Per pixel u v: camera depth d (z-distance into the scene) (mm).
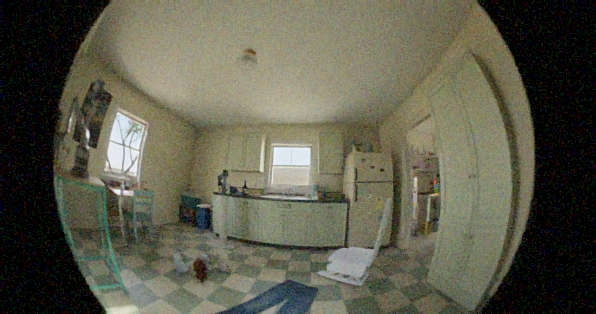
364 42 1149
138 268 644
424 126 2741
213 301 759
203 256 1254
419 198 2493
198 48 1194
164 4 434
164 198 2427
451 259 565
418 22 641
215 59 1434
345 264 1227
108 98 873
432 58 981
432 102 1051
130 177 1585
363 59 1397
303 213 2385
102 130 877
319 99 2381
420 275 927
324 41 1236
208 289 908
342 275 1376
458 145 747
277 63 1608
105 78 659
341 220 2307
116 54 565
